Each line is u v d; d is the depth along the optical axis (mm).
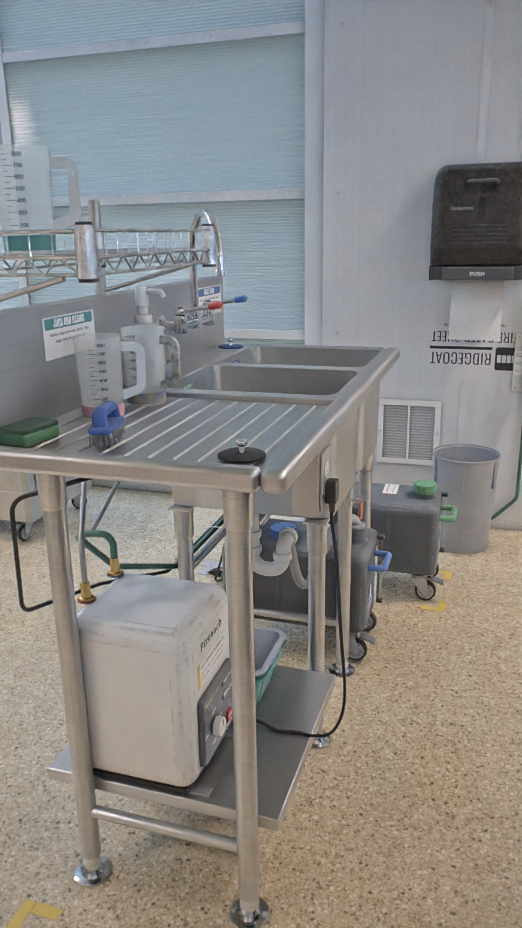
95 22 3238
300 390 1997
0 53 3403
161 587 1520
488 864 1548
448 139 2894
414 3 2794
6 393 1383
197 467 1153
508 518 3261
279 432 1395
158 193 3371
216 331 2380
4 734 1982
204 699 1417
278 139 3148
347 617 2171
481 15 2740
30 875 1542
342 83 2951
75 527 3386
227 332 3465
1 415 1374
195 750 1423
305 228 3181
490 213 2703
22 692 2164
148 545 3174
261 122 3149
